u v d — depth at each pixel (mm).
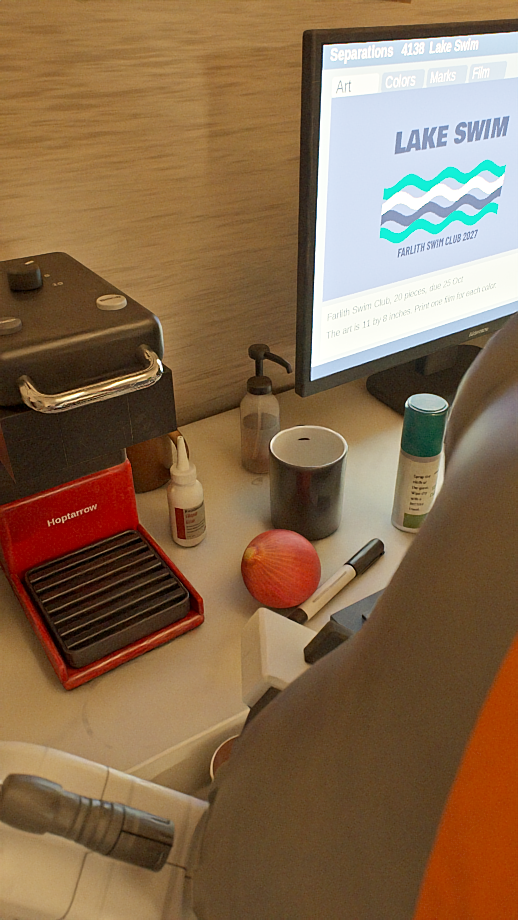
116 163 722
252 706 237
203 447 855
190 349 882
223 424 902
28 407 435
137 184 744
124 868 178
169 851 169
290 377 1005
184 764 464
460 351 1045
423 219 757
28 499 591
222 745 460
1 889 163
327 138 640
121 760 503
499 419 113
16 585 608
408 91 668
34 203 694
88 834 163
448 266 816
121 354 450
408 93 669
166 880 182
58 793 163
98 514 640
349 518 734
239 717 476
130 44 678
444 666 86
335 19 789
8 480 572
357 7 798
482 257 843
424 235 769
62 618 568
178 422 925
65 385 439
